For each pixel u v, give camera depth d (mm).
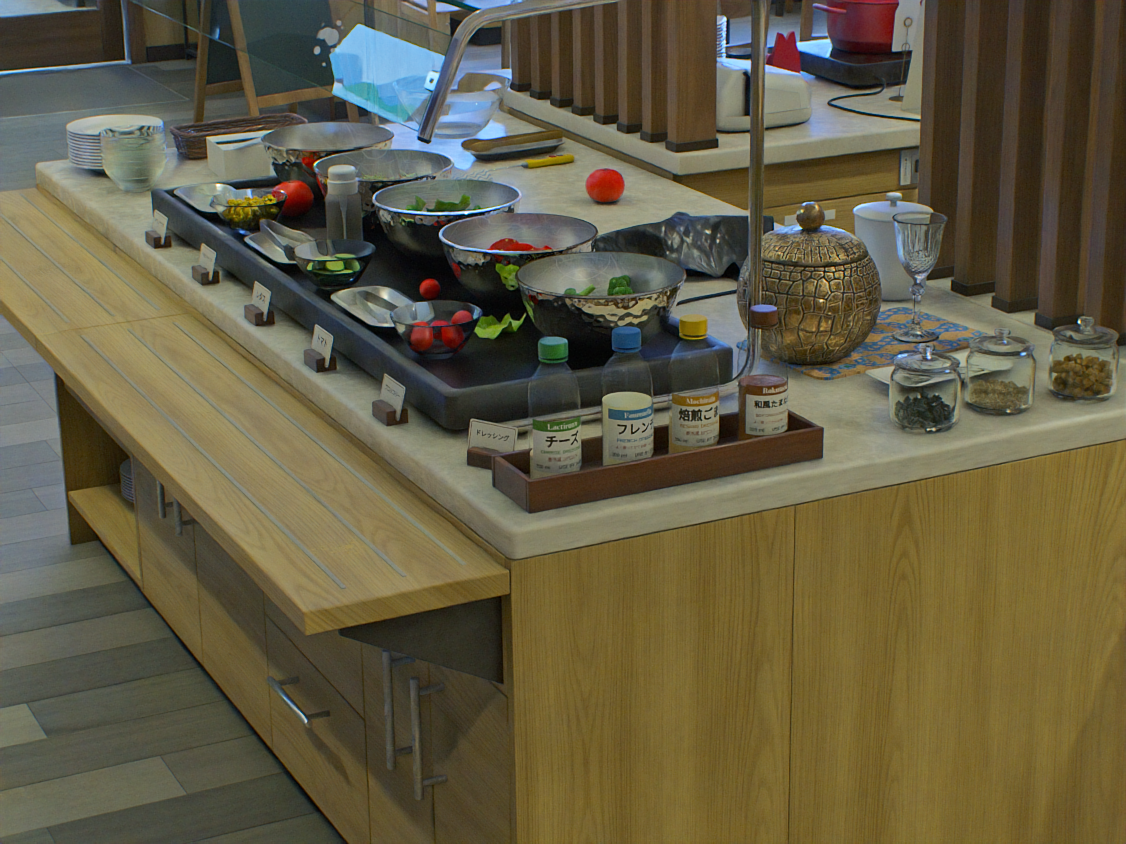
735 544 2735
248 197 3753
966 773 3012
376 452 2949
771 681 2821
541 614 2641
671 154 4228
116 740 3868
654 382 2988
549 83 4722
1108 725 3103
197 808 3638
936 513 2860
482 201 3594
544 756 2702
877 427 2902
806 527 2775
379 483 2879
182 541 3897
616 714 2731
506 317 3205
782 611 2797
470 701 2786
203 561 3795
